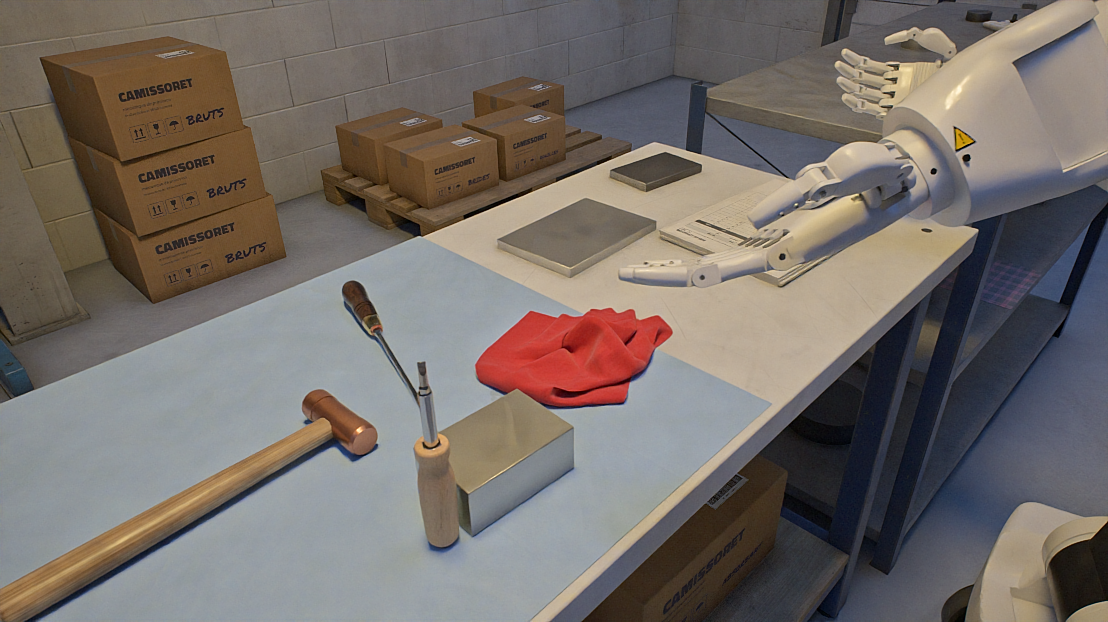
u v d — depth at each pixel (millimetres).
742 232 1105
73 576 589
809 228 420
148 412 789
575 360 848
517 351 864
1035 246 1838
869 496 1384
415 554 626
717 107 1495
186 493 654
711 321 927
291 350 883
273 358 869
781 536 1488
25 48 2557
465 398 802
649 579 1162
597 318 844
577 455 724
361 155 3209
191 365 860
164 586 604
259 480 689
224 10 2962
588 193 1273
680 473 702
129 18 2743
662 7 4891
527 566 614
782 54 4632
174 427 768
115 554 607
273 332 916
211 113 2564
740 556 1343
